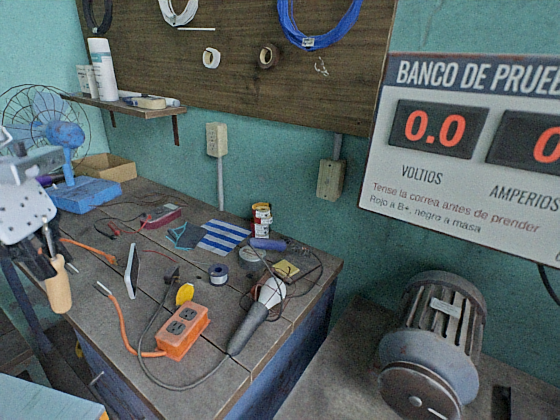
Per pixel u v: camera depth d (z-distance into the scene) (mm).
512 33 501
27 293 1400
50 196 1063
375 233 786
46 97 1047
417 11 566
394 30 599
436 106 428
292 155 855
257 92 827
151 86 1095
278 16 714
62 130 982
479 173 434
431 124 440
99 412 535
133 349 578
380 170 519
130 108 971
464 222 469
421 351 497
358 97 671
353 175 765
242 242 932
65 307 480
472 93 405
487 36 521
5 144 390
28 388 567
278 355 647
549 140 370
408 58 435
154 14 955
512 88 380
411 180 494
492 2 502
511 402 572
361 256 838
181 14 816
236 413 554
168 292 709
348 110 695
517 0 484
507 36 506
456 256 685
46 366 1472
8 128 945
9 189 391
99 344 594
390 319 778
